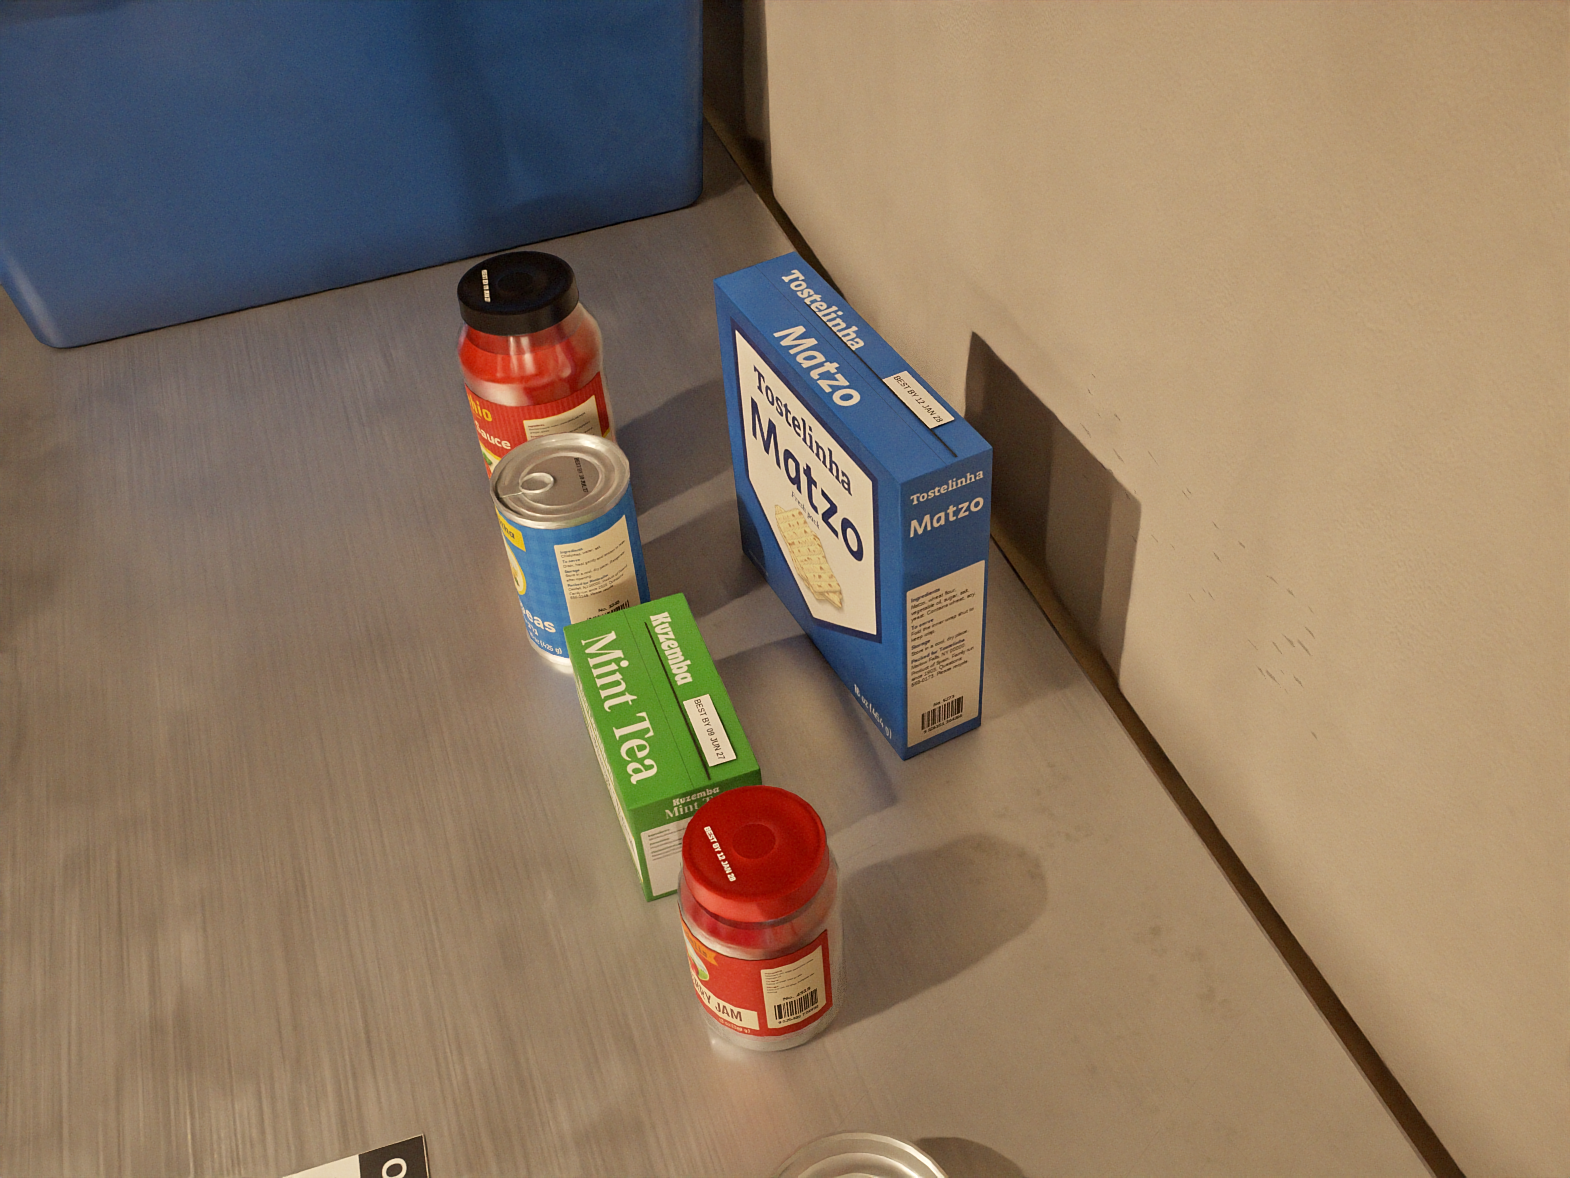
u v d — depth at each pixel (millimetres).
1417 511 567
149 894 788
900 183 990
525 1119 688
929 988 722
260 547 975
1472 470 531
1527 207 474
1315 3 543
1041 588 950
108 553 979
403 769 837
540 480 835
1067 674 857
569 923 760
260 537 981
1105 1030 702
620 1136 679
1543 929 566
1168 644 799
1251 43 585
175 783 840
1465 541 545
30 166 1038
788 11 1114
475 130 1127
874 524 729
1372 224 546
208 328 1155
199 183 1085
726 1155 670
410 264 1187
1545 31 449
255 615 930
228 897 783
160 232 1101
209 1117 698
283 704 877
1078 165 747
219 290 1148
